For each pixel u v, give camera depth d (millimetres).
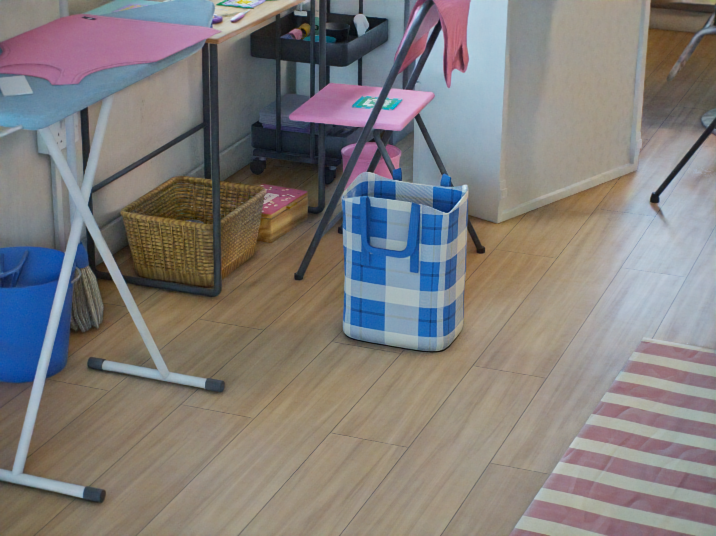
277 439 3791
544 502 3517
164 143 5096
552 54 5171
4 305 3945
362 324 4276
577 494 3551
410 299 4201
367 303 4250
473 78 5071
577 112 5355
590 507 3504
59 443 3758
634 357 4213
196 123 5285
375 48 5562
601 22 5323
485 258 4876
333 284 4671
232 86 5498
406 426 3860
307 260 4667
